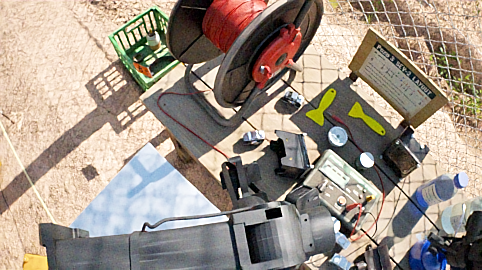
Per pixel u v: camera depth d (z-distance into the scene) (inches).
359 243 28.60
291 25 22.95
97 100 60.63
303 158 27.59
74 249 10.24
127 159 56.40
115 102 60.51
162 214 28.00
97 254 10.30
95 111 59.74
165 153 57.01
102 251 10.37
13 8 72.14
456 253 19.04
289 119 33.11
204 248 10.84
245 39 20.59
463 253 17.74
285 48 24.79
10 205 51.95
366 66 31.60
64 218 51.89
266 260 10.81
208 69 35.06
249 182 18.12
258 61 24.14
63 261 10.00
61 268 9.89
